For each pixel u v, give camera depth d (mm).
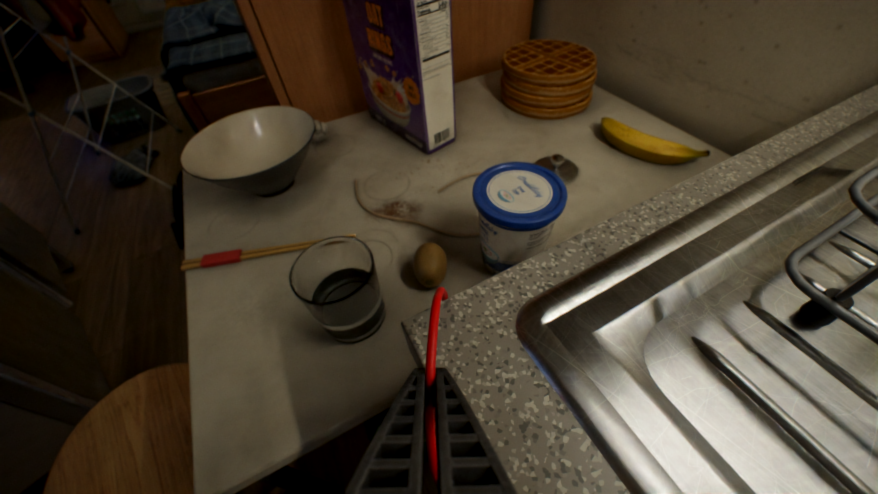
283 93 666
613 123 573
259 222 513
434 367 144
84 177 1916
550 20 797
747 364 179
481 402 171
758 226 232
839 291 179
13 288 884
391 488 84
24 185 1902
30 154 2119
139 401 639
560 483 148
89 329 1266
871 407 162
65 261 1416
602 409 162
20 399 704
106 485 553
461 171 564
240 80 1541
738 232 229
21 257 1050
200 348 385
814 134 299
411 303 407
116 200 1762
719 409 166
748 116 528
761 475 148
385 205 521
